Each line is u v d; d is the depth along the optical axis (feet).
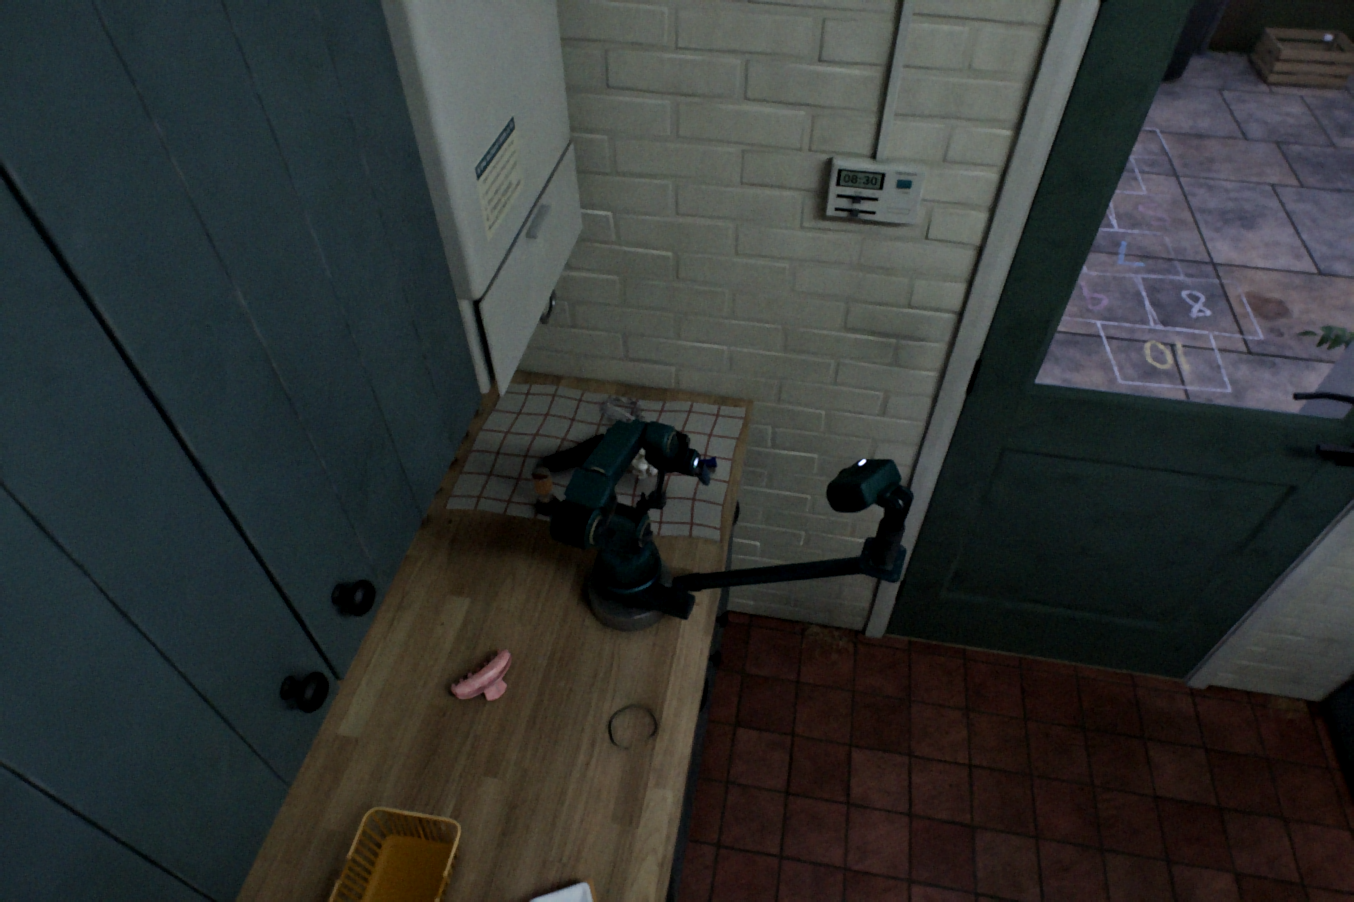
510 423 5.881
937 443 6.025
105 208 1.541
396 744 4.330
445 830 4.046
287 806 4.117
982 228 4.779
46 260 1.436
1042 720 7.545
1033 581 7.115
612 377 6.172
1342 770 7.261
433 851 3.971
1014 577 7.120
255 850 2.297
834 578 7.558
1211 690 7.748
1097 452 5.894
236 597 2.069
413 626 4.794
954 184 4.618
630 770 4.247
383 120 2.455
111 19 1.500
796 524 7.077
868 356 5.613
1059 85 4.100
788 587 7.796
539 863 3.949
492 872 3.921
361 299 2.465
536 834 4.036
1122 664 7.779
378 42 2.374
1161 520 6.302
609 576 4.590
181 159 1.706
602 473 3.794
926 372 5.632
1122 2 3.836
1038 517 6.514
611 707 4.473
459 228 3.286
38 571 1.501
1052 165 4.447
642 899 3.848
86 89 1.469
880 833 6.878
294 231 2.107
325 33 2.128
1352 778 7.209
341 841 4.009
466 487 5.484
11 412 1.409
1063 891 6.593
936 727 7.491
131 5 1.539
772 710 7.587
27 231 1.394
